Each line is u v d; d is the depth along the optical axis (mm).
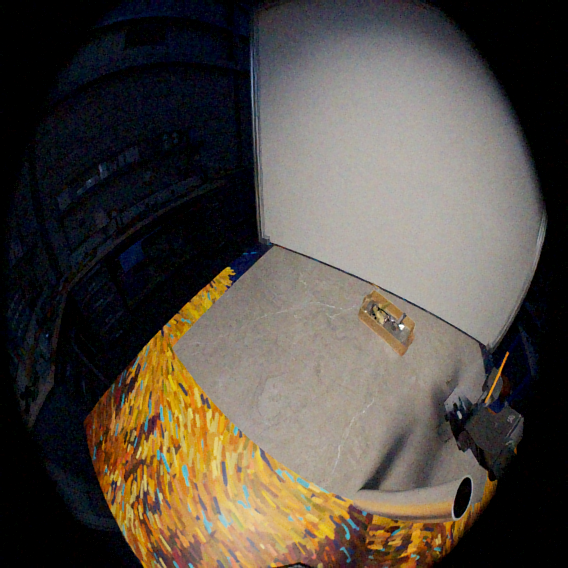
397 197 394
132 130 1123
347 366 370
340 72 291
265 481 209
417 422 228
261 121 524
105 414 214
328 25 195
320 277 611
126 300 1568
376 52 187
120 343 1302
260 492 193
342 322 466
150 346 402
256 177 646
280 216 701
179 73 1226
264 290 570
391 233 457
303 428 281
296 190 601
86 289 824
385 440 229
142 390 304
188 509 141
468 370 244
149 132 1354
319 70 318
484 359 227
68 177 525
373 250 526
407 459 179
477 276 259
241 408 313
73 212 731
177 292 1913
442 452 141
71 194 627
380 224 470
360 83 281
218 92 1936
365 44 187
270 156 586
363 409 290
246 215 3168
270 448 255
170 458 210
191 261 2397
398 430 234
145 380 326
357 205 492
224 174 2369
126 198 1403
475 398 168
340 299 530
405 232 422
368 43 180
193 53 1258
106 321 1082
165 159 1714
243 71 1989
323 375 361
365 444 236
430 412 229
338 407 304
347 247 586
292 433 276
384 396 299
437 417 210
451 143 189
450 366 287
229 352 410
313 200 581
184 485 177
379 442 230
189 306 523
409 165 323
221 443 257
